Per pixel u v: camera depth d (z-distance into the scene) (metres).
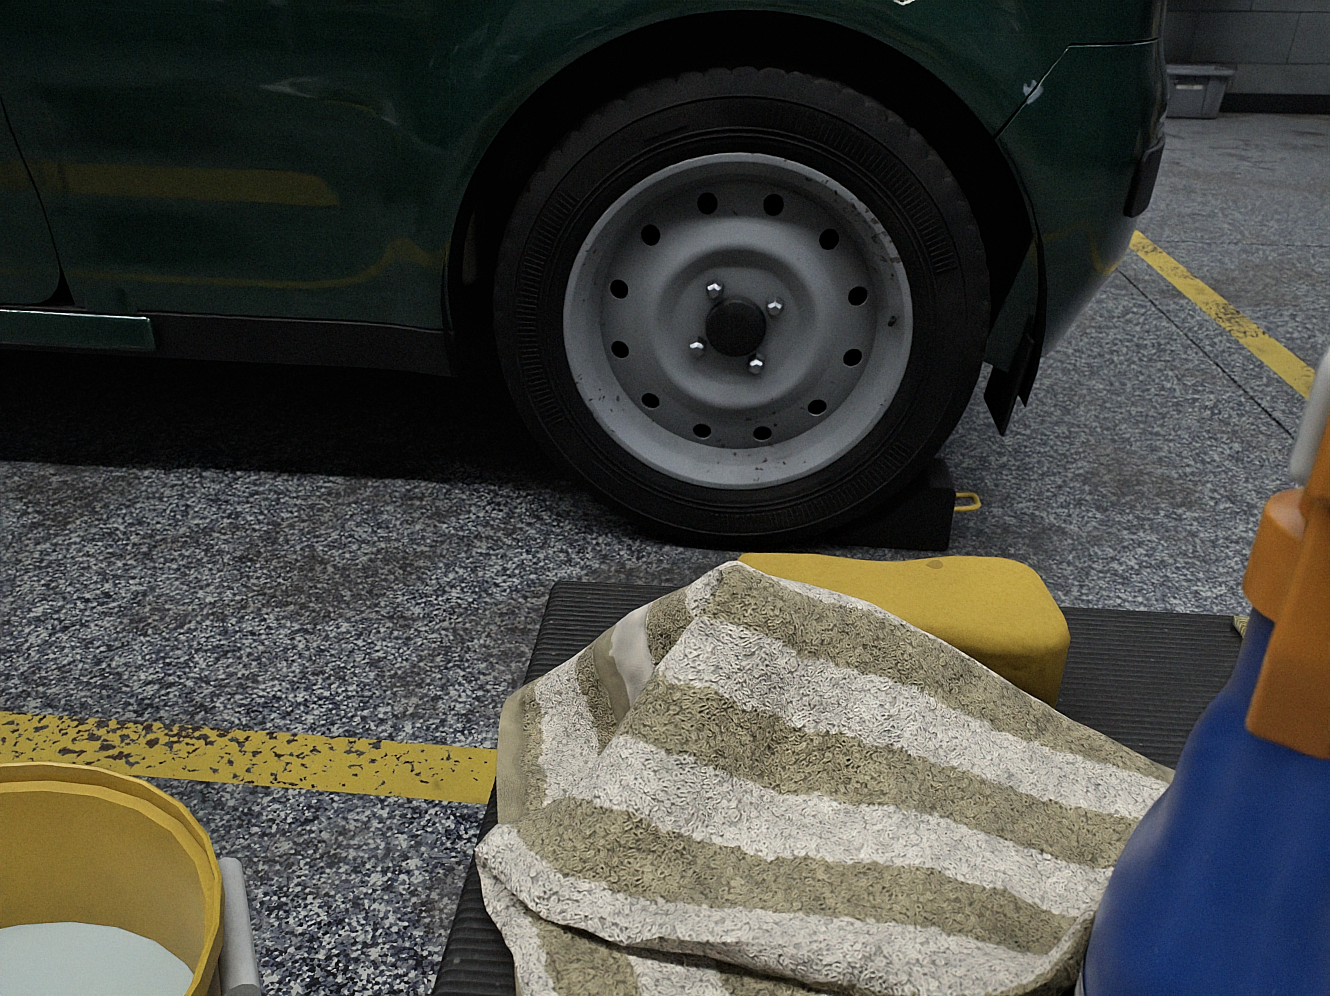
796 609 0.372
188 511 1.502
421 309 1.345
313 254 1.335
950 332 1.263
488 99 1.190
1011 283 1.277
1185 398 1.953
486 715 1.118
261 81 1.217
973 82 1.152
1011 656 0.423
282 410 1.828
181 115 1.245
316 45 1.194
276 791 1.014
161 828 0.616
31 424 1.755
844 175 1.203
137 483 1.575
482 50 1.175
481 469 1.639
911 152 1.189
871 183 1.202
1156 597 1.348
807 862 0.342
